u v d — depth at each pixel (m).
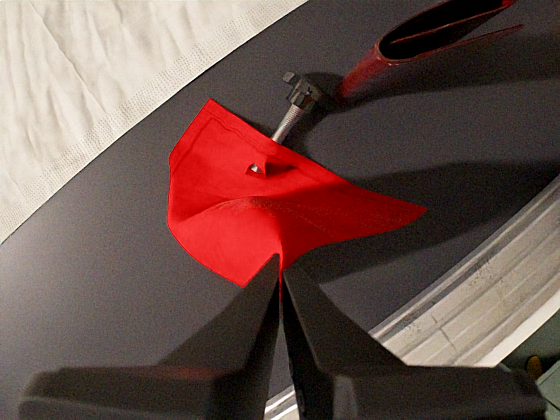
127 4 0.253
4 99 0.255
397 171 0.276
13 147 0.259
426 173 0.277
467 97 0.273
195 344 0.077
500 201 0.282
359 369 0.064
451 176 0.278
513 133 0.278
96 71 0.257
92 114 0.259
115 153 0.265
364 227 0.186
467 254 0.285
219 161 0.267
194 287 0.277
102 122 0.260
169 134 0.265
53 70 0.255
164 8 0.255
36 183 0.263
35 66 0.254
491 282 0.262
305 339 0.081
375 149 0.274
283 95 0.267
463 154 0.277
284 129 0.255
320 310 0.090
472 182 0.280
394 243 0.281
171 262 0.274
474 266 0.263
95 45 0.255
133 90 0.260
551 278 0.262
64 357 0.278
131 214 0.270
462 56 0.217
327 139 0.271
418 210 0.238
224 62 0.262
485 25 0.268
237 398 0.066
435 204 0.280
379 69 0.176
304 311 0.090
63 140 0.261
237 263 0.184
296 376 0.097
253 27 0.260
